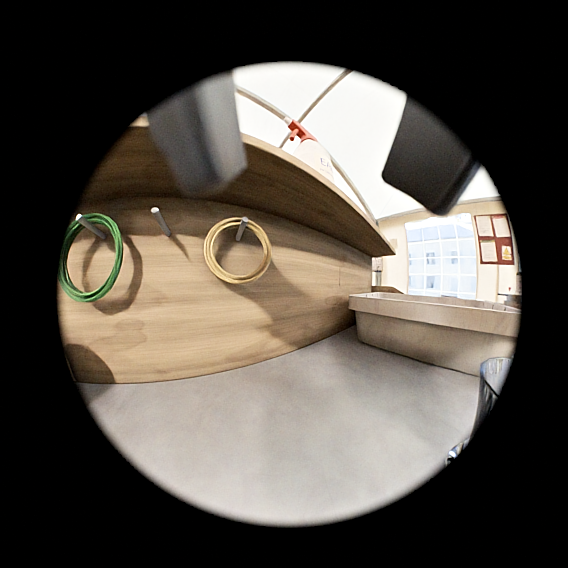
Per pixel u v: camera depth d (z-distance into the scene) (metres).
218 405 0.110
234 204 0.167
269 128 0.778
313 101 0.402
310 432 0.085
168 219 0.115
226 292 0.178
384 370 0.165
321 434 0.081
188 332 0.148
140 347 0.103
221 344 0.178
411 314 0.164
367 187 1.286
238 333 0.193
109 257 0.070
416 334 0.165
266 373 0.186
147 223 0.098
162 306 0.125
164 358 0.124
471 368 0.069
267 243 0.174
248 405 0.118
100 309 0.064
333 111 0.478
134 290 0.099
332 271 0.322
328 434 0.080
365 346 0.262
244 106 0.482
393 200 1.274
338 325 0.363
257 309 0.210
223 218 0.162
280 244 0.225
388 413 0.087
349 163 1.042
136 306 0.101
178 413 0.081
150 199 0.092
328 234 0.300
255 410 0.112
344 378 0.166
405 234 1.443
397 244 1.593
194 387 0.129
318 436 0.080
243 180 0.117
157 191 0.089
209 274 0.161
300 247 0.253
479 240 0.506
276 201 0.169
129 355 0.091
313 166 0.149
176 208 0.118
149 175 0.060
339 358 0.225
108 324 0.073
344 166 1.112
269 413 0.110
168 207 0.111
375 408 0.100
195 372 0.152
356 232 0.268
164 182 0.081
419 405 0.079
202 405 0.103
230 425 0.087
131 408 0.053
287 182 0.127
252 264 0.198
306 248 0.262
